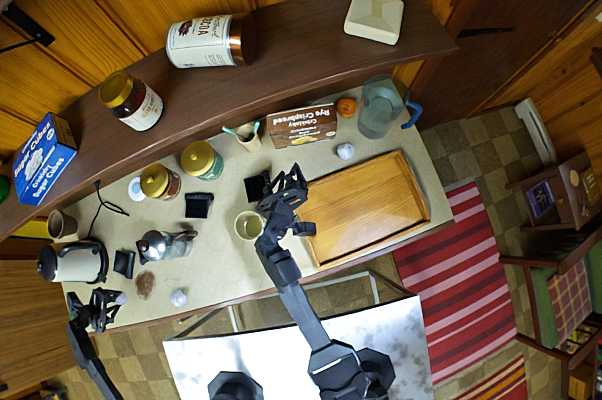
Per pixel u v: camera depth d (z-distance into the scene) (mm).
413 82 891
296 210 703
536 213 1370
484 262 1511
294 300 464
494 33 664
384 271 1561
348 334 738
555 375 1280
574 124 1155
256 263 732
